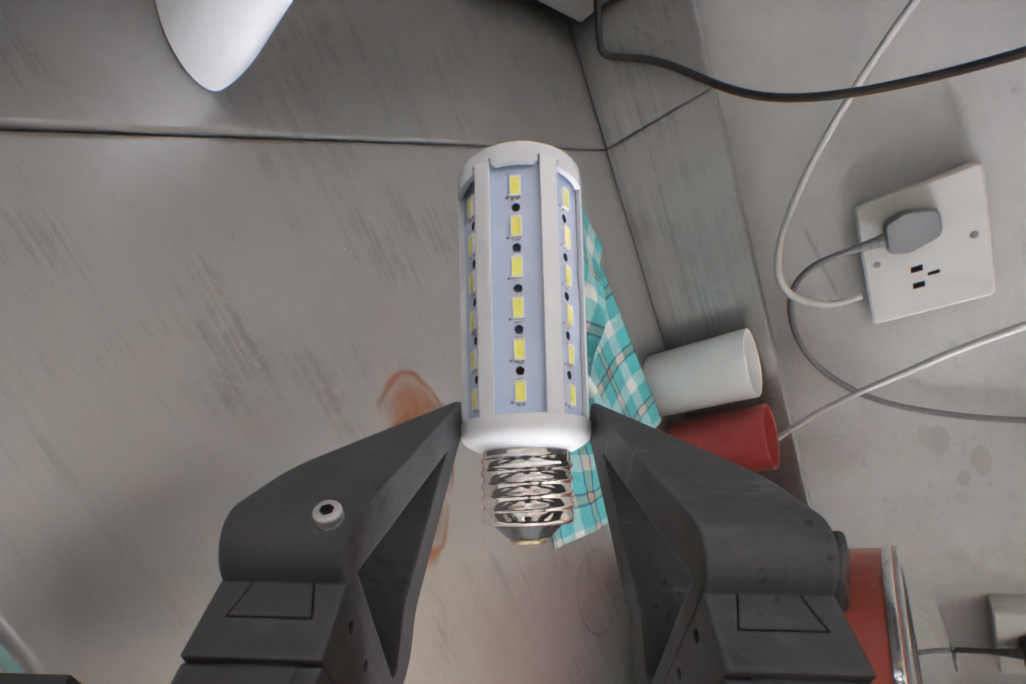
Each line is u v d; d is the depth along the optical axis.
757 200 0.506
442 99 0.320
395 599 0.107
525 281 0.130
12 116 0.153
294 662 0.067
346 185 0.250
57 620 0.146
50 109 0.160
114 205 0.170
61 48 0.165
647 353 0.544
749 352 0.515
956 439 0.514
